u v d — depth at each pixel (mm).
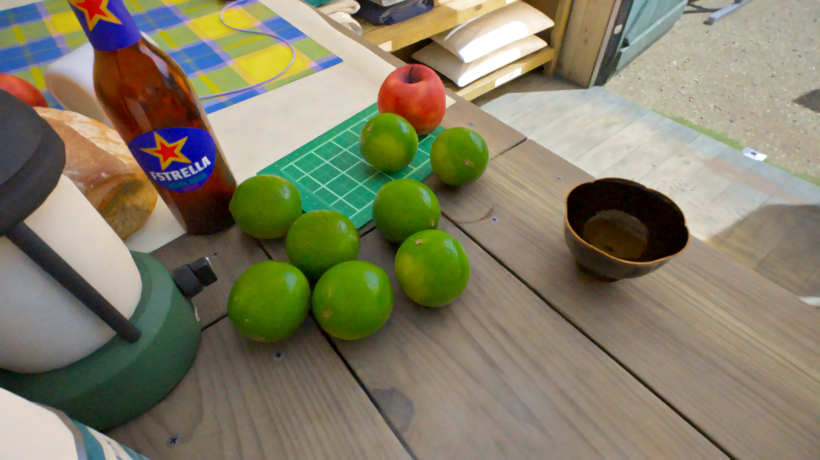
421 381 286
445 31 1840
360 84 538
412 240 299
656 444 257
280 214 339
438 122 438
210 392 287
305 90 533
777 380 279
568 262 346
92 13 250
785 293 321
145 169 321
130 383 254
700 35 2470
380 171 422
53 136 199
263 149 457
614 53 2035
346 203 394
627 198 334
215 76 561
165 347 268
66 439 120
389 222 329
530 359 294
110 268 233
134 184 363
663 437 259
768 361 288
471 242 364
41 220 195
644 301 320
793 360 288
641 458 252
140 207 373
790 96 2039
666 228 315
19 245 180
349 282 273
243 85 544
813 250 1443
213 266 356
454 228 375
